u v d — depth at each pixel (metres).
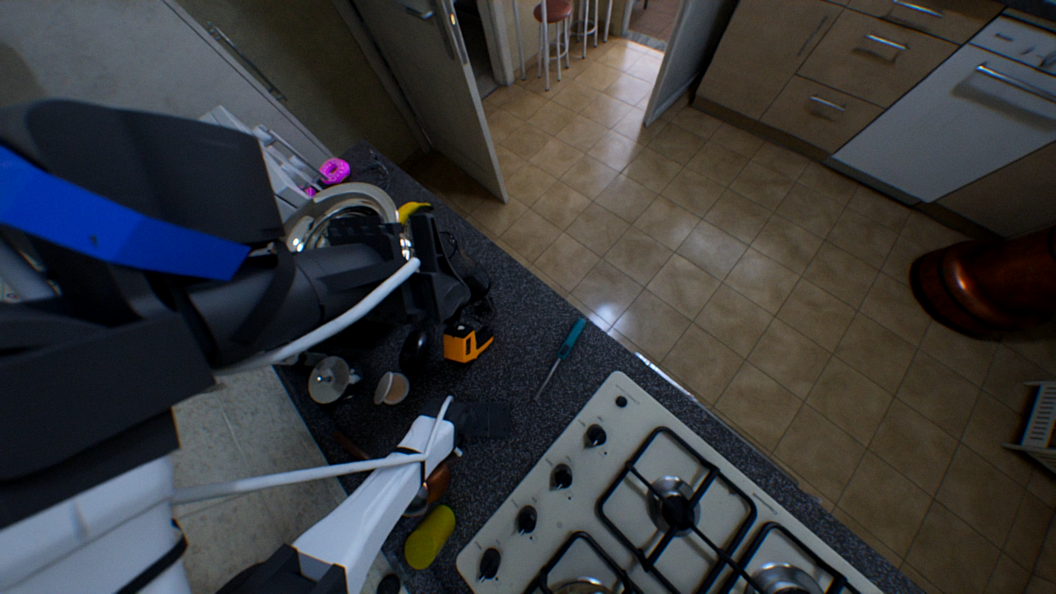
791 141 1.606
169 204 0.092
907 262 1.313
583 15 2.215
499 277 0.621
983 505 0.946
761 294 1.369
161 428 0.089
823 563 0.360
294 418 0.507
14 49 0.400
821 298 1.318
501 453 0.494
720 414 1.212
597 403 0.495
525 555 0.430
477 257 0.647
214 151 0.098
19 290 0.091
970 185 1.143
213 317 0.107
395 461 0.264
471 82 1.027
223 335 0.110
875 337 1.221
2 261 0.085
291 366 0.592
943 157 1.144
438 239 0.211
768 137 1.681
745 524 0.392
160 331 0.083
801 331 1.281
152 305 0.088
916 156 1.211
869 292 1.293
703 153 1.723
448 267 0.244
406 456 0.280
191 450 0.341
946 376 1.120
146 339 0.080
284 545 0.197
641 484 0.442
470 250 0.657
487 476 0.484
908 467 1.035
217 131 0.098
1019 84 0.832
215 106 0.631
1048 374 1.048
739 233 1.500
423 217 0.194
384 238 0.185
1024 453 0.975
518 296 0.598
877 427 1.102
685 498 0.408
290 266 0.135
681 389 0.650
